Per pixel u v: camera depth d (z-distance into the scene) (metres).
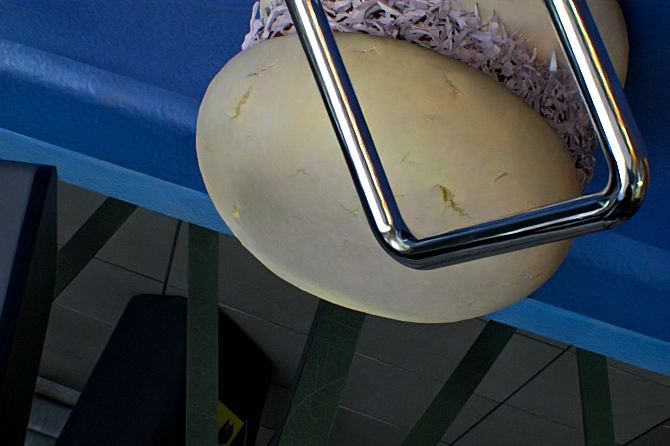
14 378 0.119
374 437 2.557
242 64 0.147
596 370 0.517
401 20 0.145
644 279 0.215
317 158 0.140
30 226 0.124
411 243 0.117
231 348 2.198
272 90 0.141
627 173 0.097
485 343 0.544
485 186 0.138
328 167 0.140
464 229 0.112
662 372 0.220
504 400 2.171
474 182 0.138
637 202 0.098
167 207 0.220
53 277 0.144
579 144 0.154
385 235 0.119
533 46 0.150
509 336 0.547
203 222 0.221
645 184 0.098
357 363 2.212
